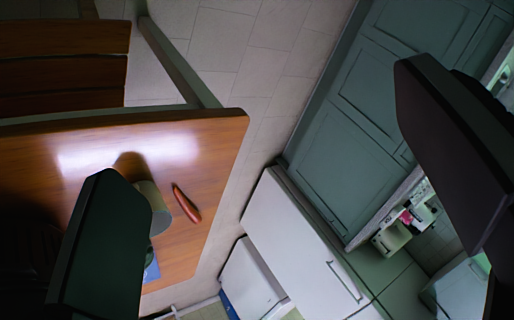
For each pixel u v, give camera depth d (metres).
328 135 1.778
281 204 2.058
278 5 1.258
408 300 1.617
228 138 0.604
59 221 0.481
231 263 3.035
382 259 1.830
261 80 1.559
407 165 1.377
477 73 1.027
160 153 0.523
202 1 1.051
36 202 0.420
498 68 0.923
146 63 1.111
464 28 1.027
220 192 0.733
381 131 1.471
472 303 1.343
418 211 1.614
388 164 1.465
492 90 1.304
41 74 0.522
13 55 0.455
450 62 1.114
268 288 2.539
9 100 0.507
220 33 1.208
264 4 1.215
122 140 0.452
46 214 0.450
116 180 0.070
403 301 1.600
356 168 1.646
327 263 1.699
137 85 1.158
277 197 2.083
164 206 0.524
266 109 1.758
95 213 0.059
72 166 0.423
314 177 1.925
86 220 0.056
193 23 1.102
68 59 0.542
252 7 1.195
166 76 1.212
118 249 0.063
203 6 1.070
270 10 1.256
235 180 2.123
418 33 1.212
